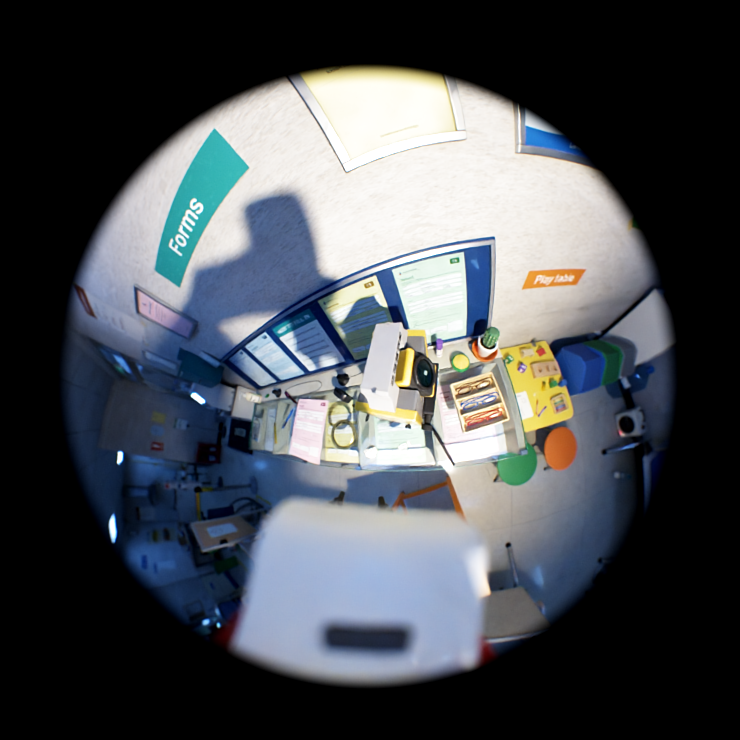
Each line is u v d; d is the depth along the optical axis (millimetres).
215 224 167
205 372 705
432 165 125
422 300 422
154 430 1362
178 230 126
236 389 1124
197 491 1004
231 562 1218
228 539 646
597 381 326
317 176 148
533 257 245
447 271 339
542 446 733
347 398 583
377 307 459
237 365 766
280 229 238
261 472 1820
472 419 418
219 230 185
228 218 170
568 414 438
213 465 2672
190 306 351
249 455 2063
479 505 804
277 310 484
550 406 510
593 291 223
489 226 216
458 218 220
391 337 230
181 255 184
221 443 2721
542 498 574
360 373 658
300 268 350
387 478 1192
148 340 405
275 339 593
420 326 496
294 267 343
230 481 2118
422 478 1081
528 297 388
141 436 1071
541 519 500
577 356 393
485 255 278
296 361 697
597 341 355
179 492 2274
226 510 1088
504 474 652
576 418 626
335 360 670
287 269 345
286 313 481
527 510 599
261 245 261
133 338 332
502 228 208
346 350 618
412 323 491
